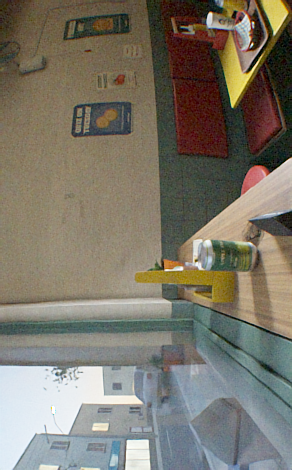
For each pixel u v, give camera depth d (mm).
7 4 780
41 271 1515
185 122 1231
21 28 957
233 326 624
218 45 613
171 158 1343
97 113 1264
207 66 1093
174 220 1437
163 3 857
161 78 1183
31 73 1148
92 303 1183
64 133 1301
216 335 744
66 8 897
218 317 749
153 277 601
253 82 885
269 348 435
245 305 541
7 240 1468
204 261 464
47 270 1514
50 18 939
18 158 1337
